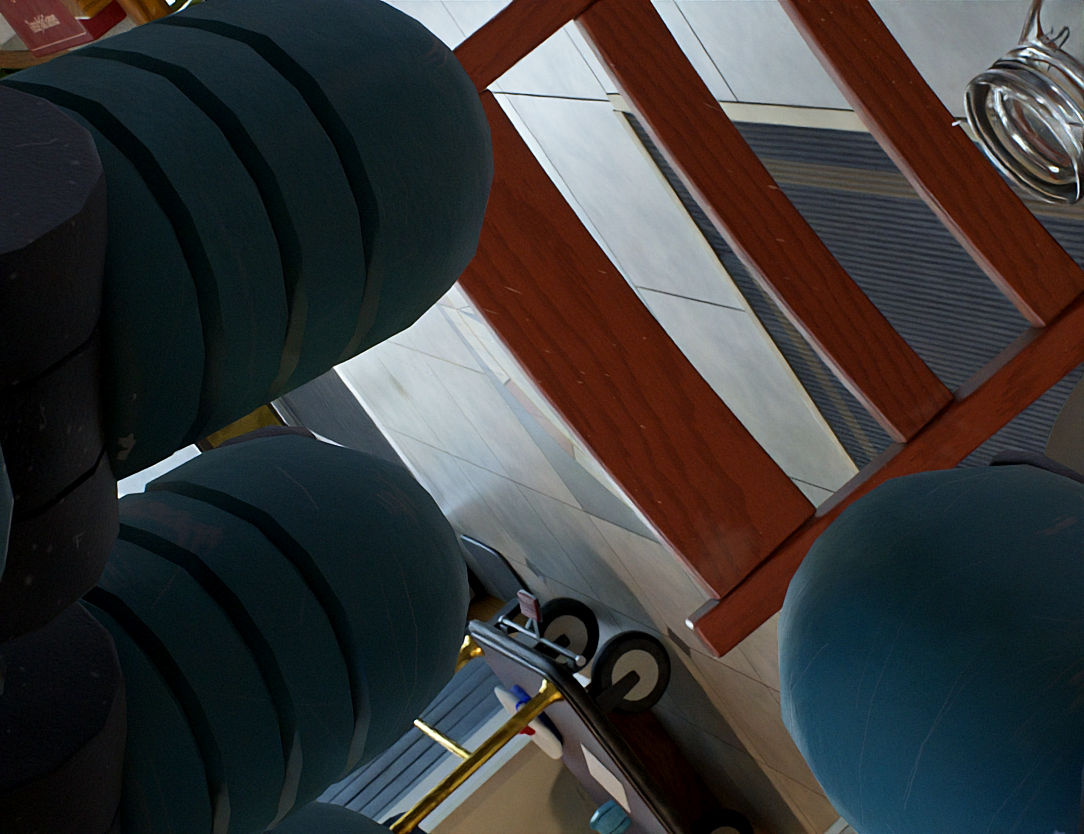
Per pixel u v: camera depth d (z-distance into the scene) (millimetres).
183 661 168
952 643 173
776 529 1512
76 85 151
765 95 3191
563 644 6146
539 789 6383
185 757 166
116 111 149
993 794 167
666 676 5821
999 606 172
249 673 170
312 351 158
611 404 1503
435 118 162
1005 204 1528
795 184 3313
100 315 144
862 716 177
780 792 5914
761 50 3106
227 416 156
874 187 3119
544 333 1491
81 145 143
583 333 1499
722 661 5473
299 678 173
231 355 151
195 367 149
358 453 189
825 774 183
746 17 3074
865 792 178
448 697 6805
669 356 1513
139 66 155
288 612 174
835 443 3887
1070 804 163
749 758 5927
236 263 149
